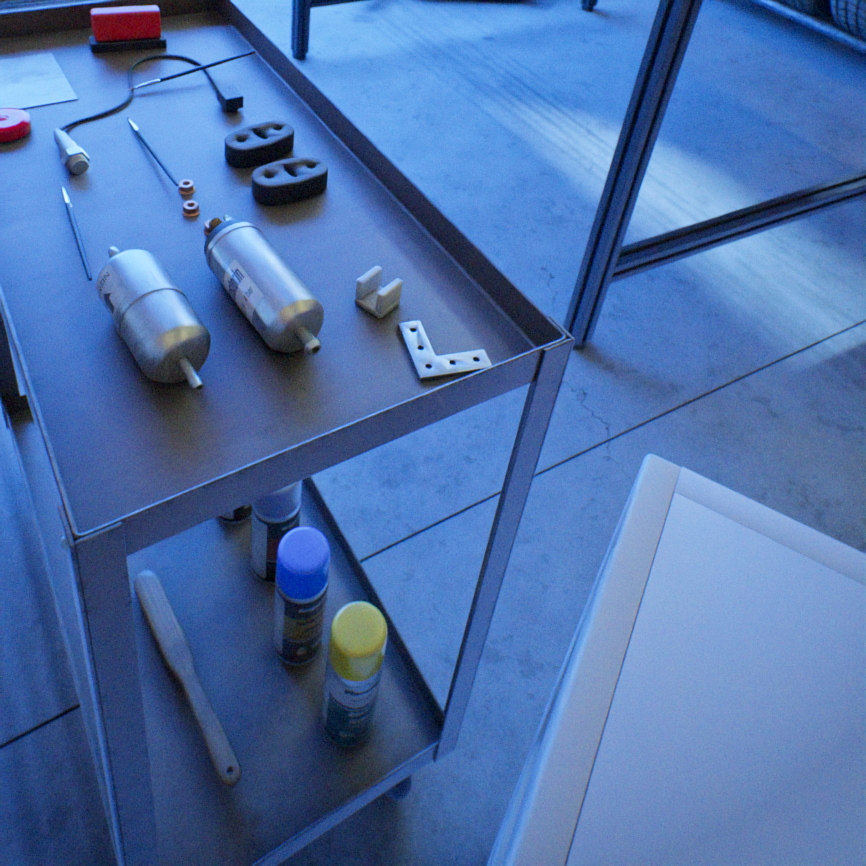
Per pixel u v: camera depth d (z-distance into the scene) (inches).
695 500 24.47
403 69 110.12
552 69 113.74
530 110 104.00
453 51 115.74
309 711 42.24
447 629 51.23
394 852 42.56
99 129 35.93
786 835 18.25
